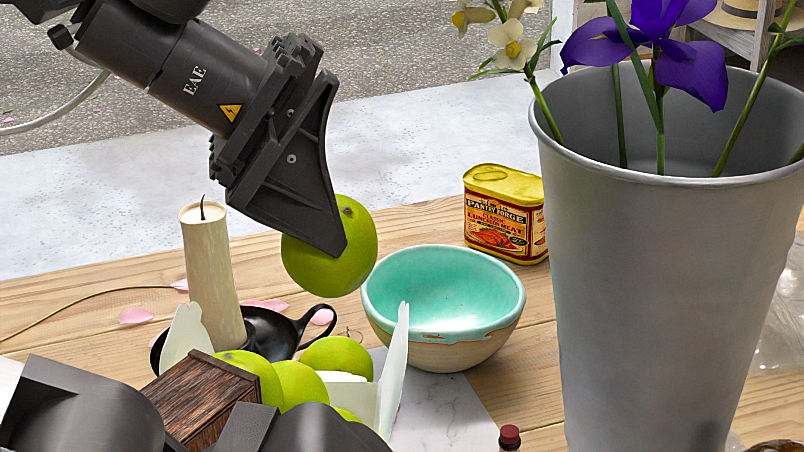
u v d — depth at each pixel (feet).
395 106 12.478
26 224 10.315
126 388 1.444
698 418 2.538
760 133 2.593
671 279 2.274
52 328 3.635
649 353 2.413
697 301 2.307
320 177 2.229
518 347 3.467
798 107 2.474
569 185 2.299
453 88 12.889
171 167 11.279
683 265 2.253
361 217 2.356
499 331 3.185
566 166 2.281
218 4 15.858
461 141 11.622
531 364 3.389
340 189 10.748
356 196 10.612
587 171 2.229
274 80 2.154
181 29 2.145
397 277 3.521
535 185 3.859
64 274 3.929
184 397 1.948
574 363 2.592
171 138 11.897
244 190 2.146
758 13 11.346
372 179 10.915
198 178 11.044
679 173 2.758
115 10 2.090
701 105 2.675
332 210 2.259
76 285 3.863
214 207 3.088
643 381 2.467
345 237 2.294
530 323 3.582
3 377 1.364
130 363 3.453
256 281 3.851
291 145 2.190
